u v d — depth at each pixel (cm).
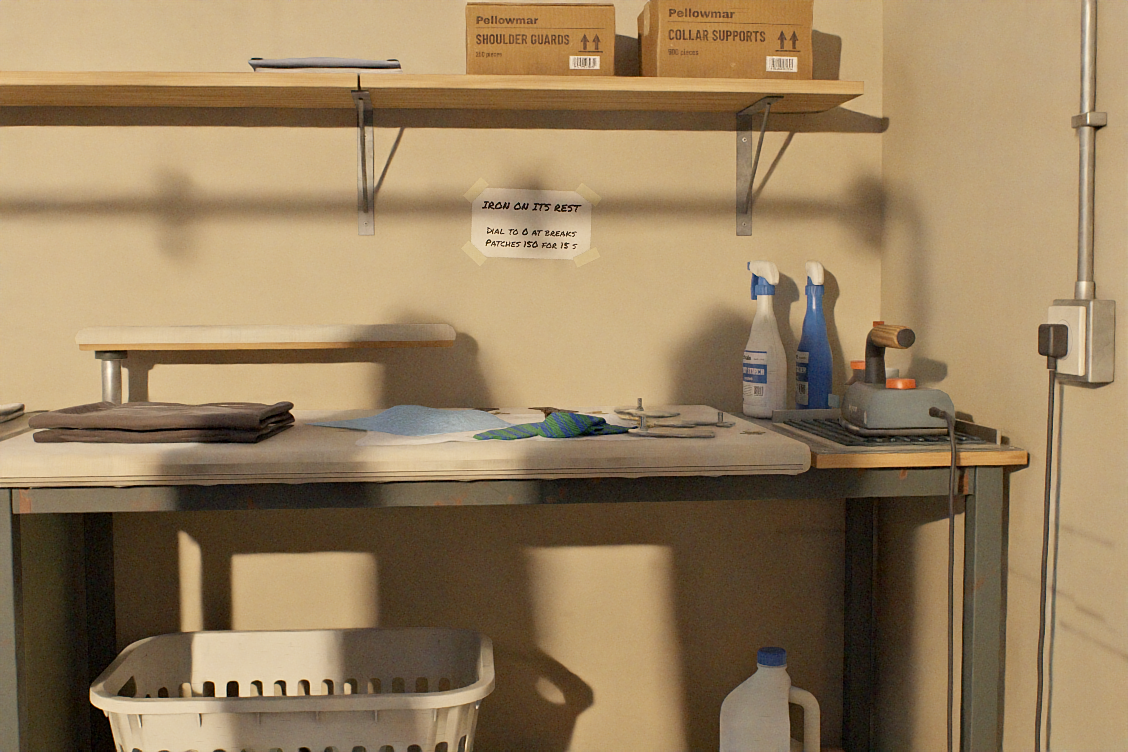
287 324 230.0
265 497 172.3
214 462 167.7
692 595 240.9
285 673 218.4
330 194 229.5
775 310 239.3
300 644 219.0
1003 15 188.7
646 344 237.1
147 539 229.7
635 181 235.1
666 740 242.0
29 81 200.0
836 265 240.0
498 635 237.5
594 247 235.0
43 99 215.0
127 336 213.1
